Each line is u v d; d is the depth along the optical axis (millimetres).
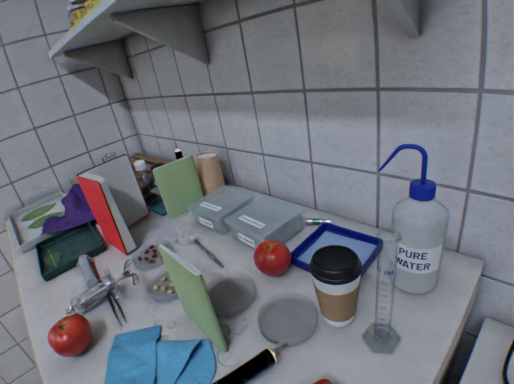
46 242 752
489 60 339
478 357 426
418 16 369
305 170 659
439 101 407
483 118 375
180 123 967
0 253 991
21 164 990
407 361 338
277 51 572
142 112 1144
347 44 468
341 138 557
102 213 638
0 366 1035
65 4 962
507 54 321
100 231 778
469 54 353
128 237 644
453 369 592
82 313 509
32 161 1014
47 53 966
